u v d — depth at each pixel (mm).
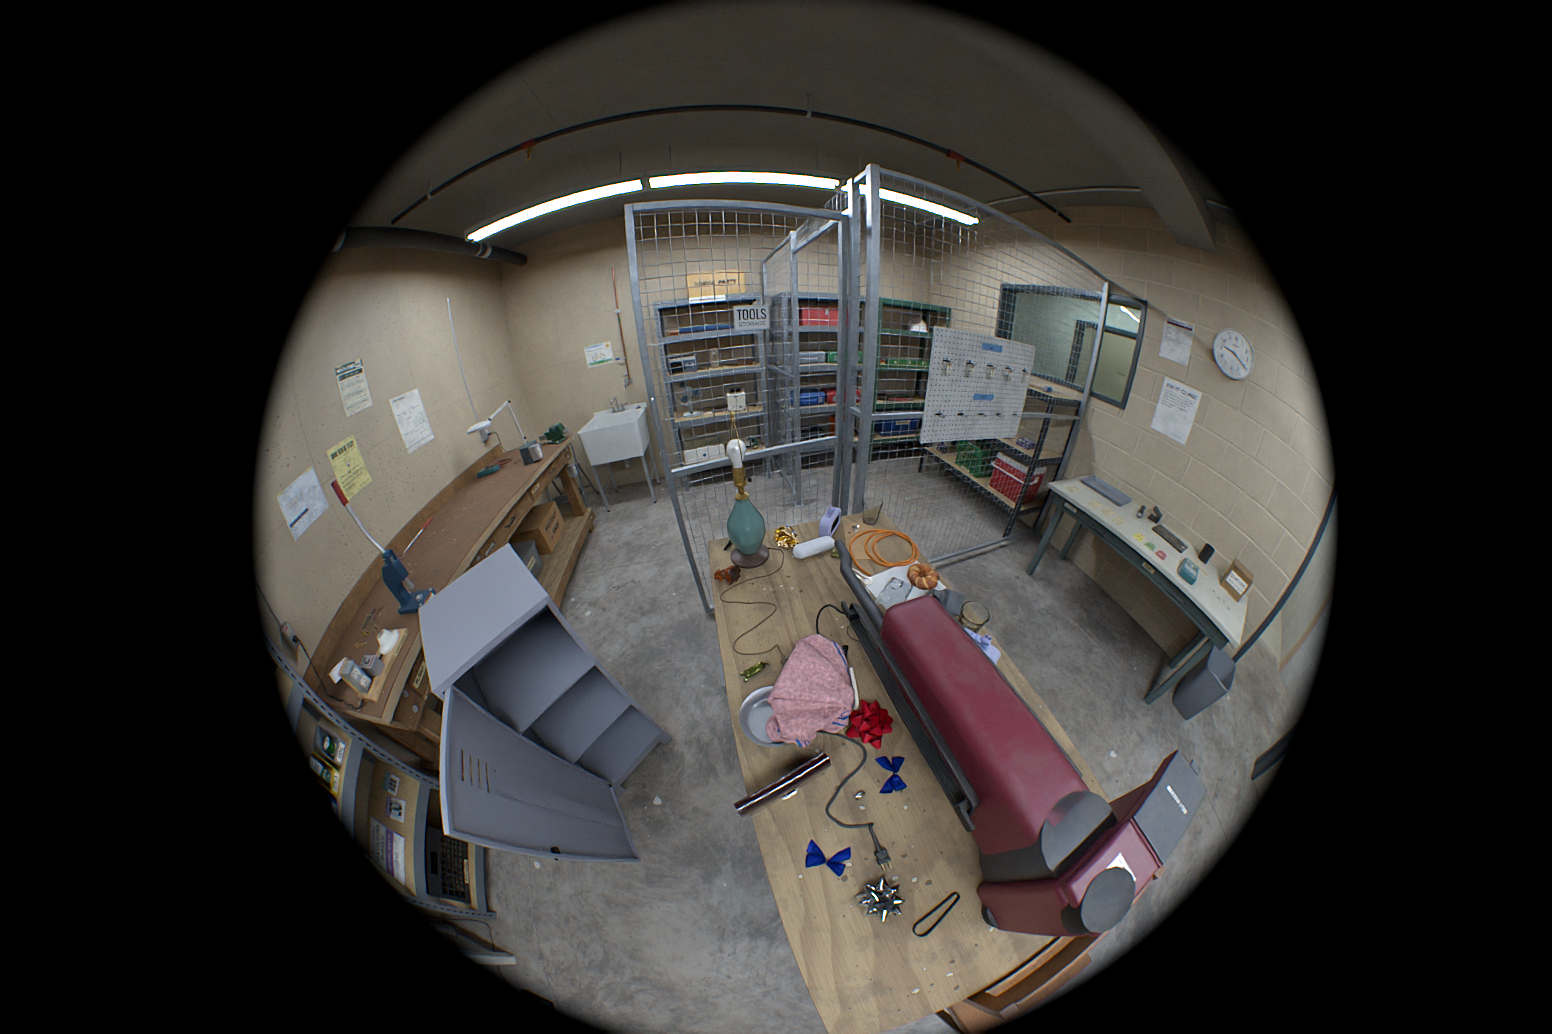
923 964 177
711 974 359
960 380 1290
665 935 478
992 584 1937
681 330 2284
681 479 3343
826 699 610
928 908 279
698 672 1504
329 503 430
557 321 2138
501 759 440
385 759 306
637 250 2024
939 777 433
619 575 2102
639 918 518
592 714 905
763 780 526
